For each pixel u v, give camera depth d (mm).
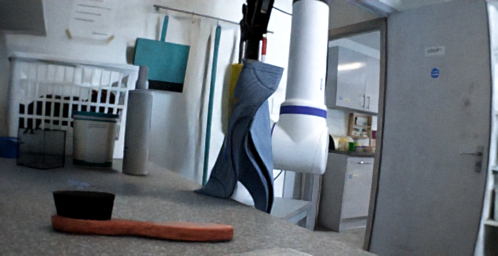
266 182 509
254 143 465
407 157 2189
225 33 1719
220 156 565
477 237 1684
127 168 655
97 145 677
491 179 1534
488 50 1681
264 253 266
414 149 2144
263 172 502
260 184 581
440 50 1985
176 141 1615
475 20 1748
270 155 514
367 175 3944
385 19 2449
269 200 548
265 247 304
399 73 2282
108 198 282
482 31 1710
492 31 1521
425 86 2091
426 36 2082
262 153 486
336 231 3777
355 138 4640
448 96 1935
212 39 1684
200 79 1663
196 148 1669
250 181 604
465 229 1749
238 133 486
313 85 1107
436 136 2002
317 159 1068
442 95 1975
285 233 356
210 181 576
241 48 1690
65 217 267
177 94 1607
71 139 841
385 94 2448
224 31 1715
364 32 2890
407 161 2186
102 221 278
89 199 274
